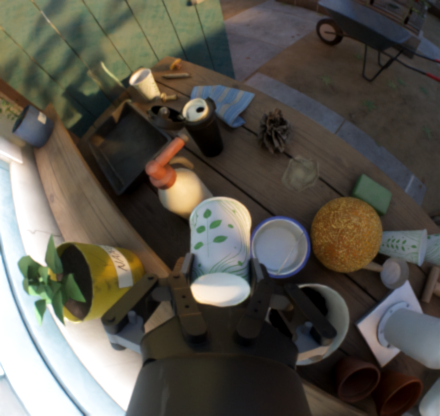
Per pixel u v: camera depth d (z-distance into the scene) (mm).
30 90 456
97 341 187
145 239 492
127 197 532
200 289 171
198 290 172
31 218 248
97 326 210
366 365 259
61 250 174
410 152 1188
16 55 298
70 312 158
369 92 1377
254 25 1848
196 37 811
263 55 1649
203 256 171
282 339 90
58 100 600
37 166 359
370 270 387
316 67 1522
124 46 629
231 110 511
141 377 51
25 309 133
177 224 488
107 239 268
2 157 252
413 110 1267
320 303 371
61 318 115
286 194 465
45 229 268
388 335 294
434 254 275
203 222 212
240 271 161
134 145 570
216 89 560
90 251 171
